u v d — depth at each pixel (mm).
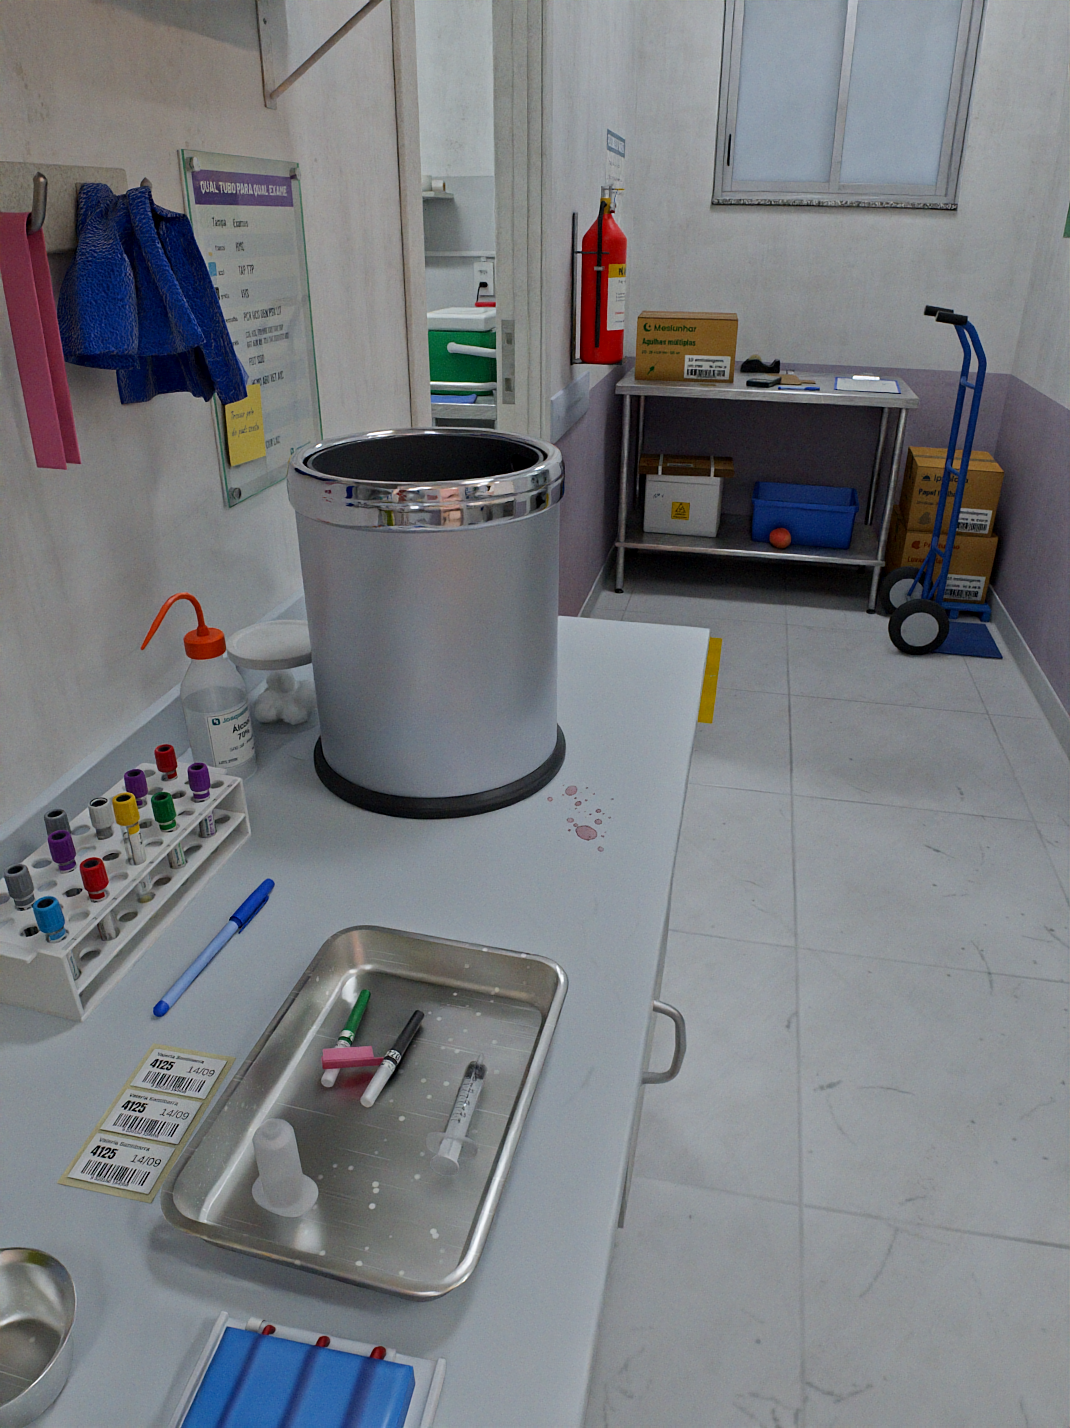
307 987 606
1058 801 2420
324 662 810
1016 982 1836
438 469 898
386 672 772
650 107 3435
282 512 1105
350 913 713
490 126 3577
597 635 1191
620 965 664
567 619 1239
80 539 765
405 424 1469
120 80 740
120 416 797
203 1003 629
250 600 1054
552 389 2508
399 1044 583
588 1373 423
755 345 3740
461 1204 498
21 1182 505
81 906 627
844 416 3789
